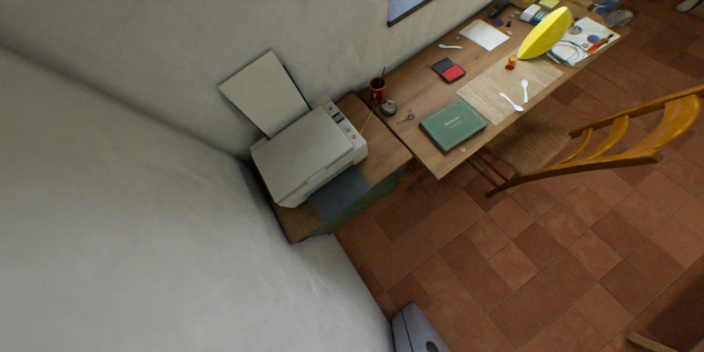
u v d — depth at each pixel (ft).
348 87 2.893
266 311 1.373
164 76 1.427
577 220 3.944
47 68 1.033
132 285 0.798
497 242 4.104
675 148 4.009
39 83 0.945
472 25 3.122
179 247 1.100
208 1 1.245
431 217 4.527
